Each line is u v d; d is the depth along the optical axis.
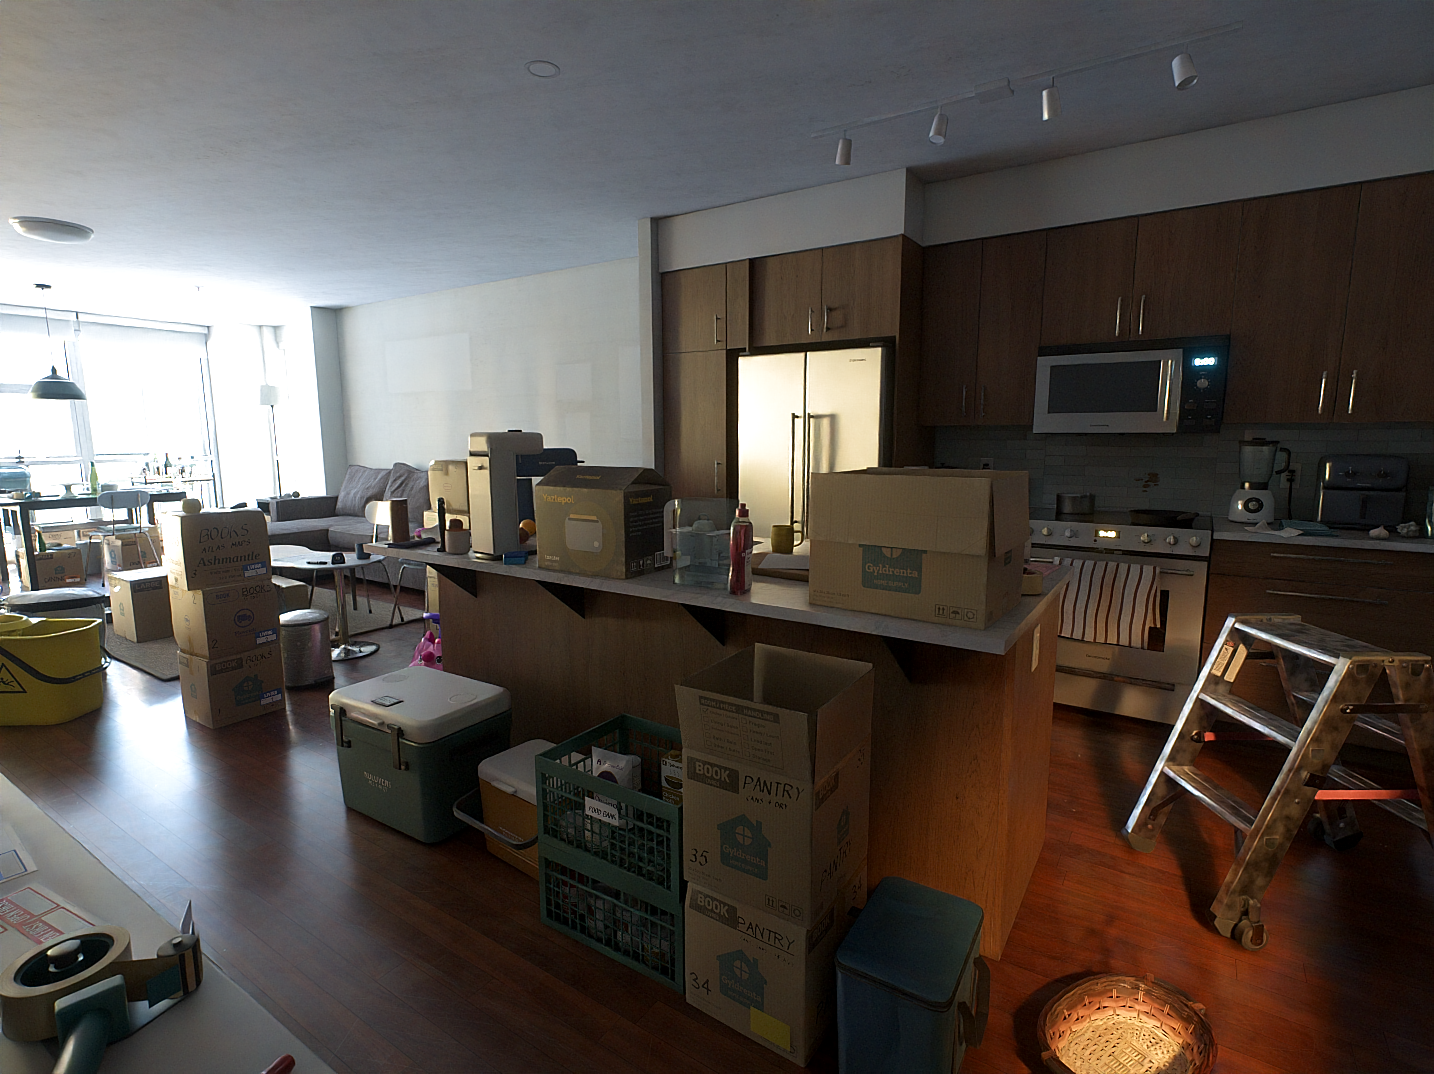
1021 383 3.599
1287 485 3.320
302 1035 1.601
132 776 2.808
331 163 3.425
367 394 7.341
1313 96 2.776
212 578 3.222
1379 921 1.966
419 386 6.849
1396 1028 1.617
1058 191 3.391
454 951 1.855
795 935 1.483
